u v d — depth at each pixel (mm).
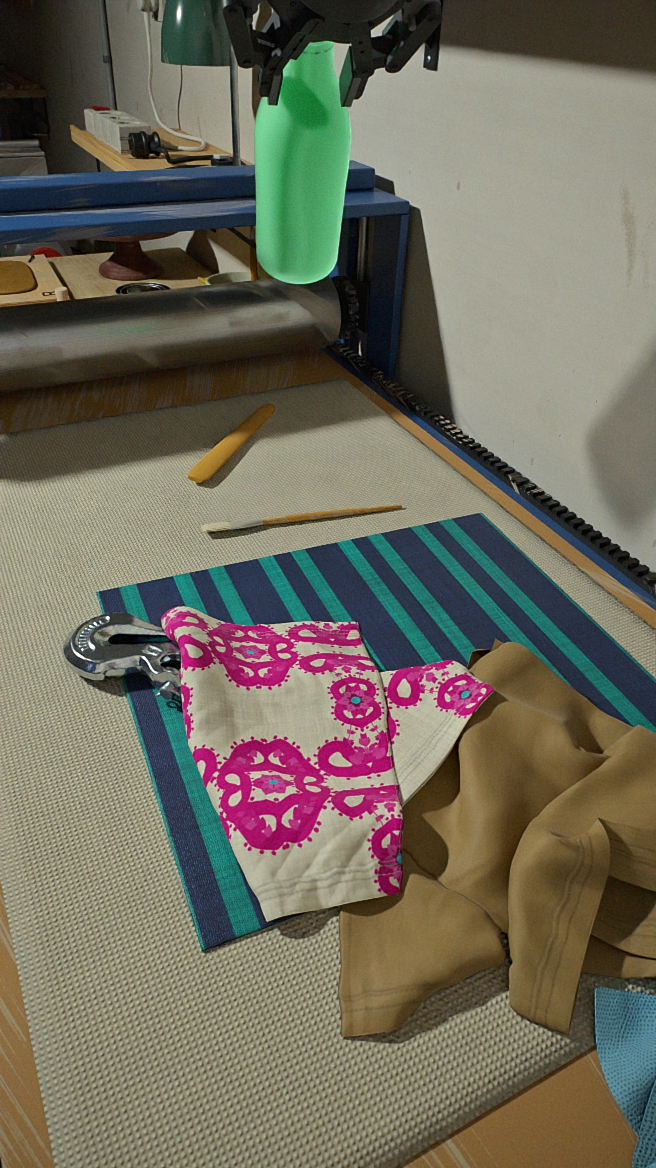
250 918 441
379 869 453
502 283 868
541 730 515
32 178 864
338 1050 389
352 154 1078
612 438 778
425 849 477
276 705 548
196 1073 379
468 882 456
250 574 697
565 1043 396
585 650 632
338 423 950
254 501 800
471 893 452
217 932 433
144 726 551
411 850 476
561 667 615
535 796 494
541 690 562
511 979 413
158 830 486
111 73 1985
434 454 895
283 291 1031
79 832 482
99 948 426
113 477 826
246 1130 361
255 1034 394
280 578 694
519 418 898
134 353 965
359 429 939
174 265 1698
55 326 918
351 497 814
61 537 735
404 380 1101
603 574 723
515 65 773
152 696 574
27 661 601
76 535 739
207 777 498
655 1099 371
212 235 1639
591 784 486
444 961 412
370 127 1024
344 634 632
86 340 933
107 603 657
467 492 830
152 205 892
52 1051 384
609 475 794
